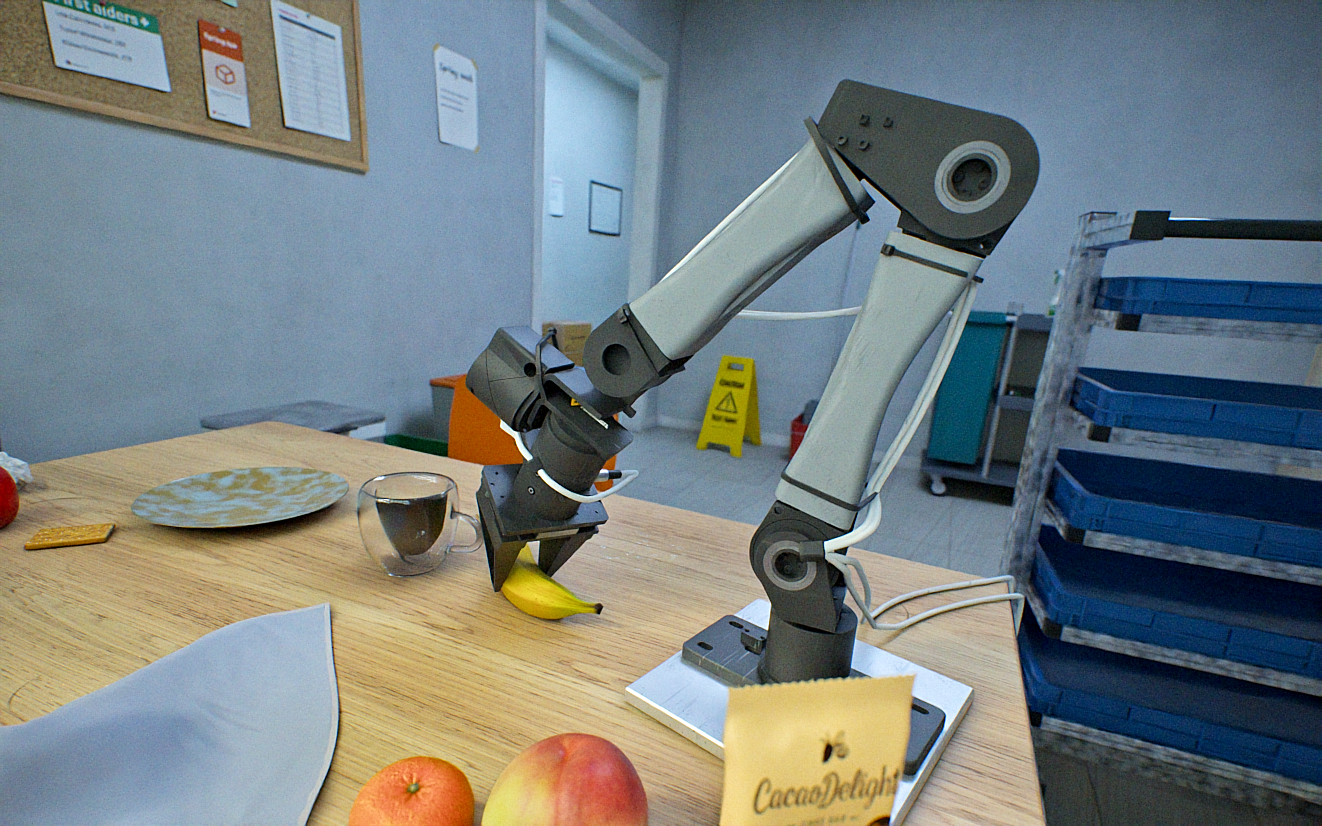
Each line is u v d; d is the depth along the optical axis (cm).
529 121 281.3
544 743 35.9
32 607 58.7
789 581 46.4
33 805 36.7
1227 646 114.7
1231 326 104.3
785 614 47.0
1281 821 147.3
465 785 36.6
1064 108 333.7
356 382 221.3
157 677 47.3
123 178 155.6
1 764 36.0
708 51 395.5
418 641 56.6
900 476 376.9
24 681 49.5
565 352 564.1
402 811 34.1
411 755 44.1
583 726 47.7
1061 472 130.3
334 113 197.9
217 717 45.9
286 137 186.5
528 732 46.8
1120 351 343.8
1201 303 105.6
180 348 171.6
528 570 62.1
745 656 53.5
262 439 109.7
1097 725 124.8
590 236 628.9
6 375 143.0
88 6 144.7
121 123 153.9
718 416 398.7
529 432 60.9
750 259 43.8
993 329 320.4
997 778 46.1
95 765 38.7
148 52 155.1
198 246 171.7
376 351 226.6
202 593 62.3
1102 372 145.0
